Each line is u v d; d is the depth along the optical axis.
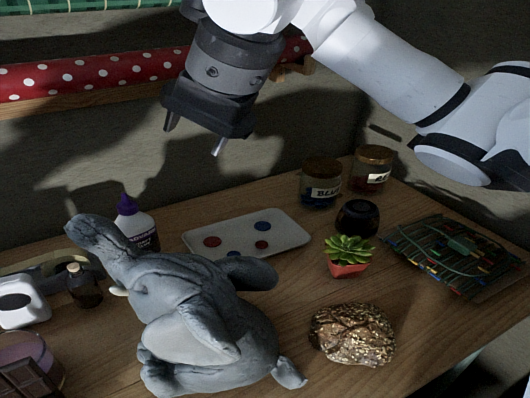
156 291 0.423
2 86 0.478
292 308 0.636
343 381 0.538
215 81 0.437
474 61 0.717
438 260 0.702
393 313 0.635
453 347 0.588
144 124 0.714
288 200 0.880
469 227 0.823
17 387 0.401
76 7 0.468
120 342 0.576
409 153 0.919
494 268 0.700
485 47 0.692
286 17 0.394
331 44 0.378
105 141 0.697
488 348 0.963
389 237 0.752
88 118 0.656
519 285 0.694
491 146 0.363
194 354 0.439
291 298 0.653
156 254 0.452
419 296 0.666
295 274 0.697
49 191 0.704
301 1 0.407
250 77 0.436
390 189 0.930
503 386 0.973
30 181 0.674
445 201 0.892
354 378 0.542
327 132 0.976
